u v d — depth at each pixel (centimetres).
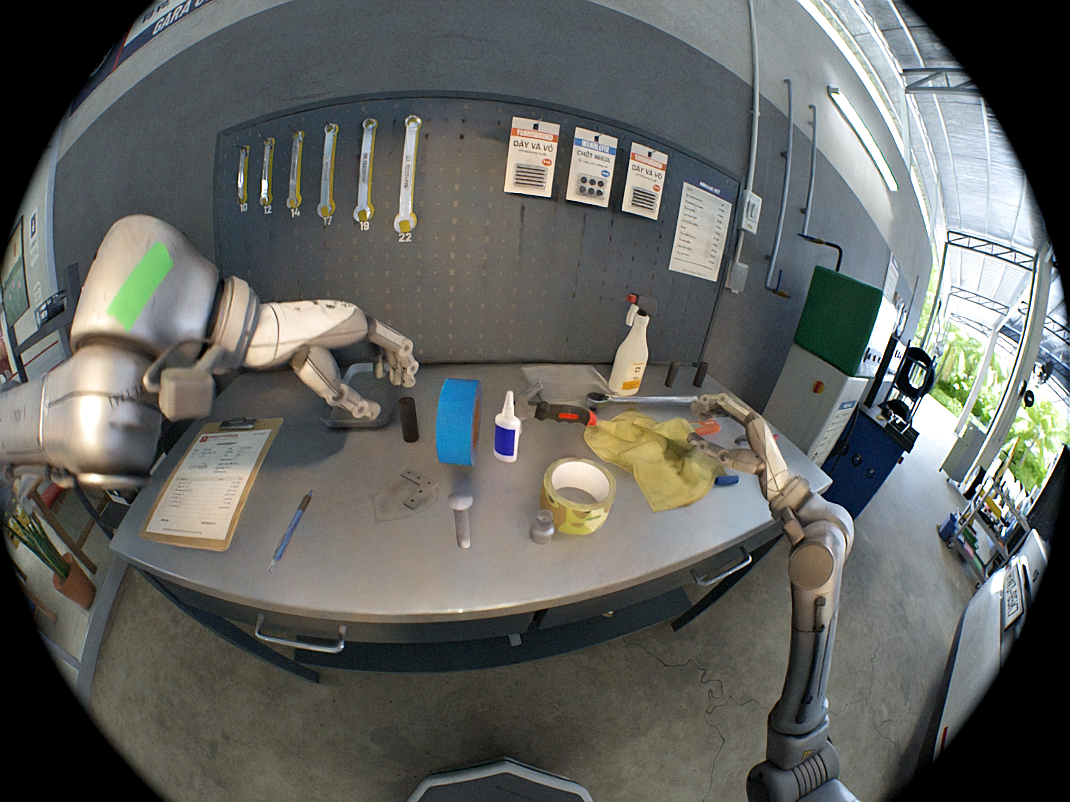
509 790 31.1
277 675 53.3
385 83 40.7
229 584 20.3
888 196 77.3
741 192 66.1
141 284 5.6
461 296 68.9
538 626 38.8
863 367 65.6
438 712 61.9
